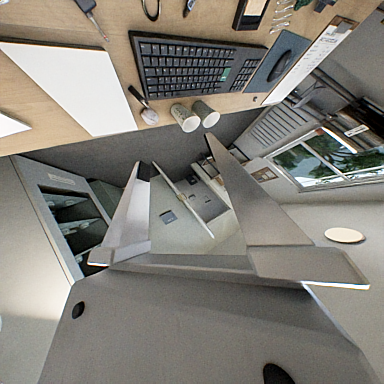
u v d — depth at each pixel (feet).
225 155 0.232
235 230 8.498
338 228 4.410
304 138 5.951
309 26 1.104
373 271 2.906
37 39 0.551
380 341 1.991
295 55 1.358
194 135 5.710
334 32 1.265
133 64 0.792
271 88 1.766
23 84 0.660
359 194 5.504
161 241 7.238
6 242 1.910
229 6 0.736
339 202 6.231
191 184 14.111
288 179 7.924
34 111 0.792
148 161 6.122
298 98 4.610
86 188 4.110
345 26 1.250
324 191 6.602
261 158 8.166
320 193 6.833
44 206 2.310
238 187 0.184
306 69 1.703
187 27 0.740
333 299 2.751
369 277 2.833
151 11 0.621
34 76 0.620
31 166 2.689
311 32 1.175
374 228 3.961
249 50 1.004
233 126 6.758
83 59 0.641
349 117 3.445
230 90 1.367
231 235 8.268
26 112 0.778
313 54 1.471
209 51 0.865
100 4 0.539
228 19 0.793
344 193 5.934
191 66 0.923
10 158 2.430
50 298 1.763
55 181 3.030
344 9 1.101
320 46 1.395
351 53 3.633
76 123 0.987
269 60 1.259
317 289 3.071
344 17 1.182
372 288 2.633
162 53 0.756
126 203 0.301
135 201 0.316
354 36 3.446
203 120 1.348
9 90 0.658
